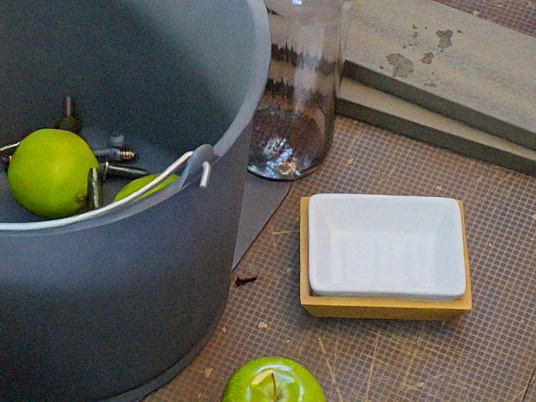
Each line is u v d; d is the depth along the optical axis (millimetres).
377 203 1140
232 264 1160
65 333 974
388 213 1144
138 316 985
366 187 1208
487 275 1155
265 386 1024
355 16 1261
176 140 1179
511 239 1175
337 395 1095
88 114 1202
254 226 1181
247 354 1117
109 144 1197
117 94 1178
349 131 1242
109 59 1151
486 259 1164
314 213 1133
